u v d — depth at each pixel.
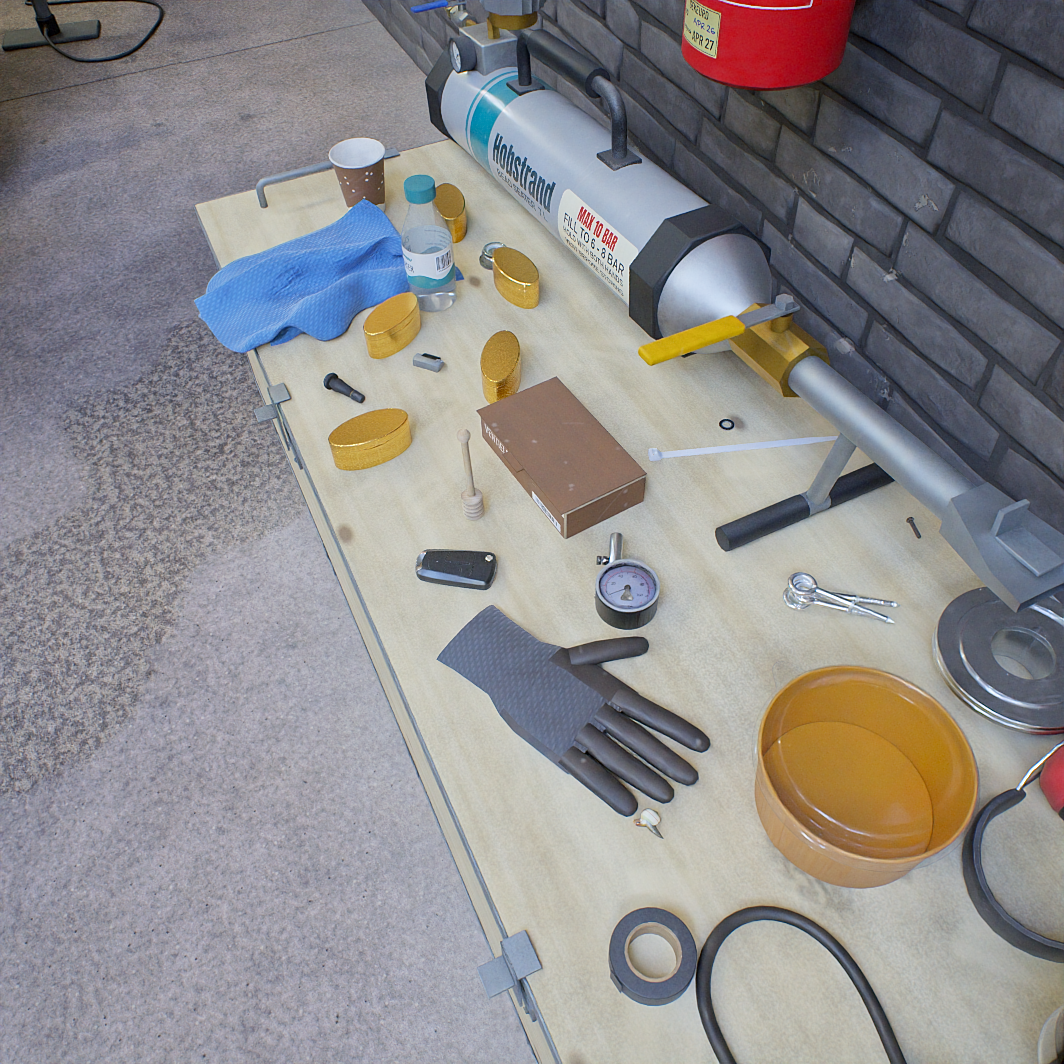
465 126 1.199
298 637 1.266
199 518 1.404
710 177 1.281
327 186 1.286
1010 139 0.832
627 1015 0.628
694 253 0.873
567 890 0.681
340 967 1.001
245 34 2.446
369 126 2.126
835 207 1.067
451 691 0.787
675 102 1.297
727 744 0.749
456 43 1.170
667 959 0.650
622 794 0.711
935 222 0.939
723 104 1.202
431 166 1.311
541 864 0.693
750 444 0.954
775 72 0.869
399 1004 0.976
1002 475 0.973
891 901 0.670
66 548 1.375
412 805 1.112
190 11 2.546
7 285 1.785
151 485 1.449
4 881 1.069
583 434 0.916
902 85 0.916
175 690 1.219
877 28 0.920
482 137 1.162
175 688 1.221
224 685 1.222
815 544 0.873
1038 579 0.646
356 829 1.096
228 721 1.189
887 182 0.978
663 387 1.014
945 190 0.913
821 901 0.671
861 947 0.651
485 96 1.165
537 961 0.647
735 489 0.919
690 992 0.636
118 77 2.313
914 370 1.041
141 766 1.153
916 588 0.839
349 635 1.265
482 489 0.928
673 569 0.860
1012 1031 0.616
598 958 0.651
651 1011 0.629
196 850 1.085
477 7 1.826
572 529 0.878
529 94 1.126
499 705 0.766
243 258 1.176
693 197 0.936
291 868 1.069
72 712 1.203
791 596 0.837
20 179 2.025
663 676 0.790
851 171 1.029
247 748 1.165
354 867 1.068
